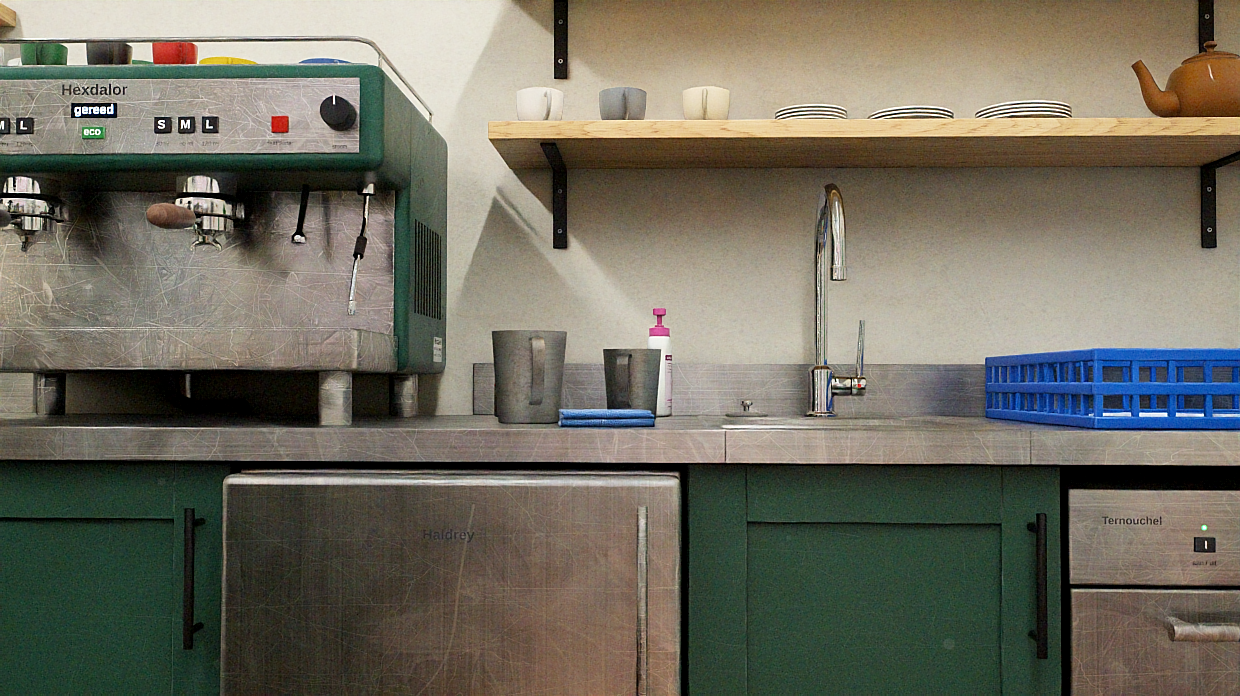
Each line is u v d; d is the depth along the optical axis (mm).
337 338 1495
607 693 1375
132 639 1466
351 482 1394
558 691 1377
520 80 2095
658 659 1374
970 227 2059
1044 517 1381
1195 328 2040
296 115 1565
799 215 2070
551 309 2081
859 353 1898
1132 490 1421
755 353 2066
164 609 1466
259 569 1394
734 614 1433
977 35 2069
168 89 1572
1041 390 1661
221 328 1506
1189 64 1882
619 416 1485
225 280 1728
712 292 2072
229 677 1391
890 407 2039
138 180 1646
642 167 2068
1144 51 2058
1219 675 1413
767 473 1437
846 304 2063
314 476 1400
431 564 1387
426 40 2103
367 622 1388
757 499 1437
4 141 1577
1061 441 1400
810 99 2076
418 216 1797
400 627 1386
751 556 1443
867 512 1431
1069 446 1400
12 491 1469
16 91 1579
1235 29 2053
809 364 2046
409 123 1732
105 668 1466
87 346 1506
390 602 1387
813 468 1435
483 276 2087
